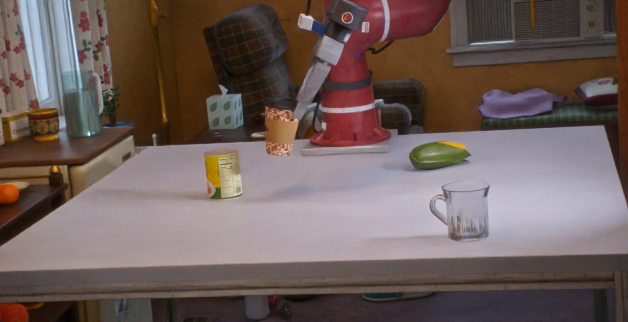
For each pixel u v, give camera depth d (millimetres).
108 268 2330
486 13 6127
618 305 2195
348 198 2714
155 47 5218
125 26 5584
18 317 3194
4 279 2369
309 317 4649
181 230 2556
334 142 3204
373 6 3105
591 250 2194
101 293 2355
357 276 2264
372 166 3020
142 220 2667
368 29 3114
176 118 6314
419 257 2231
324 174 2973
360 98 3211
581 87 5844
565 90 6075
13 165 3527
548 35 5965
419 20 3155
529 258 2194
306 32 6213
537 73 6079
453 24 6075
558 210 2478
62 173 3512
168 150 3435
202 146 3454
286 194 2799
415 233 2391
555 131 3267
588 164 2858
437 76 6156
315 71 2653
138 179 3087
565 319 4422
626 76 3351
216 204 2757
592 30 5918
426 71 6160
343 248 2327
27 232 2645
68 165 3526
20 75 4132
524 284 2215
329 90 3210
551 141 3144
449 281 2245
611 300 4585
